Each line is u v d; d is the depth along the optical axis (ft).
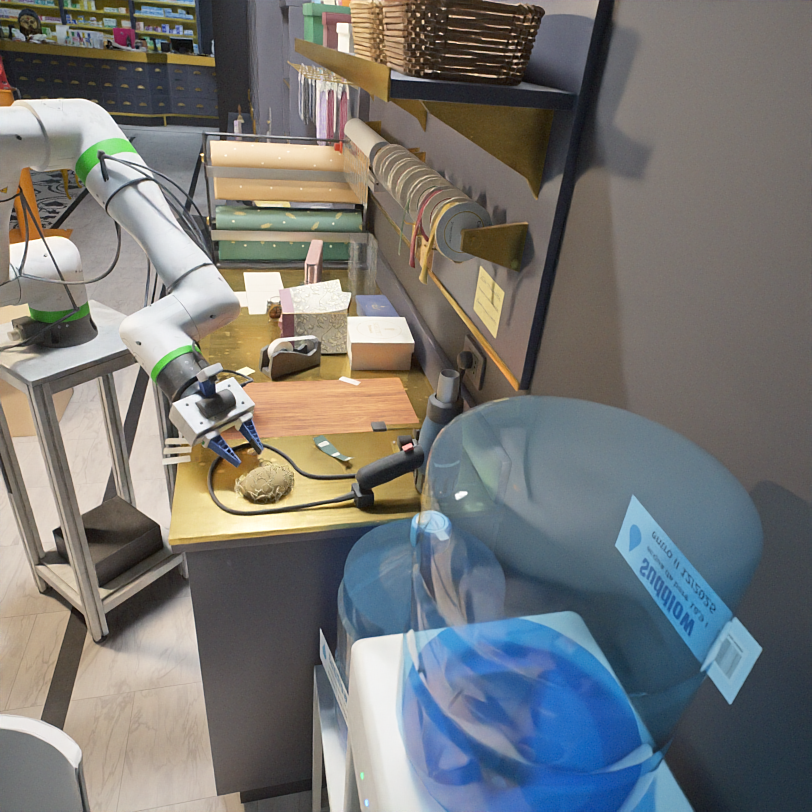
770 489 1.847
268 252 7.171
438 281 4.739
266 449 4.147
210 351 5.296
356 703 2.429
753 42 1.836
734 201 1.932
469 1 2.506
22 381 4.743
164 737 5.451
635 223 2.427
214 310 3.998
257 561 3.644
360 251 8.007
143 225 3.994
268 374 4.947
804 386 1.717
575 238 2.874
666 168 2.235
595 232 2.707
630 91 2.421
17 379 4.779
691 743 2.247
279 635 4.016
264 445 4.149
